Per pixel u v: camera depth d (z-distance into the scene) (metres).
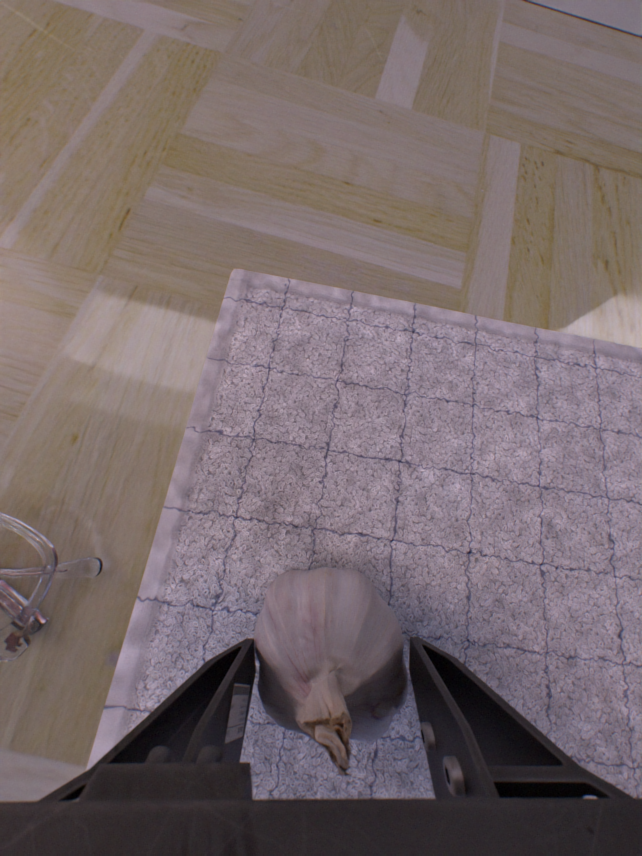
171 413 0.146
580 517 0.149
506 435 0.156
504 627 0.133
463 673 0.080
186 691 0.077
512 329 0.174
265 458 0.141
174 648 0.119
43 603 0.122
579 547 0.145
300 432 0.146
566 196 0.212
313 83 0.216
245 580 0.127
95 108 0.191
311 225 0.184
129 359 0.151
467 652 0.129
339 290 0.169
